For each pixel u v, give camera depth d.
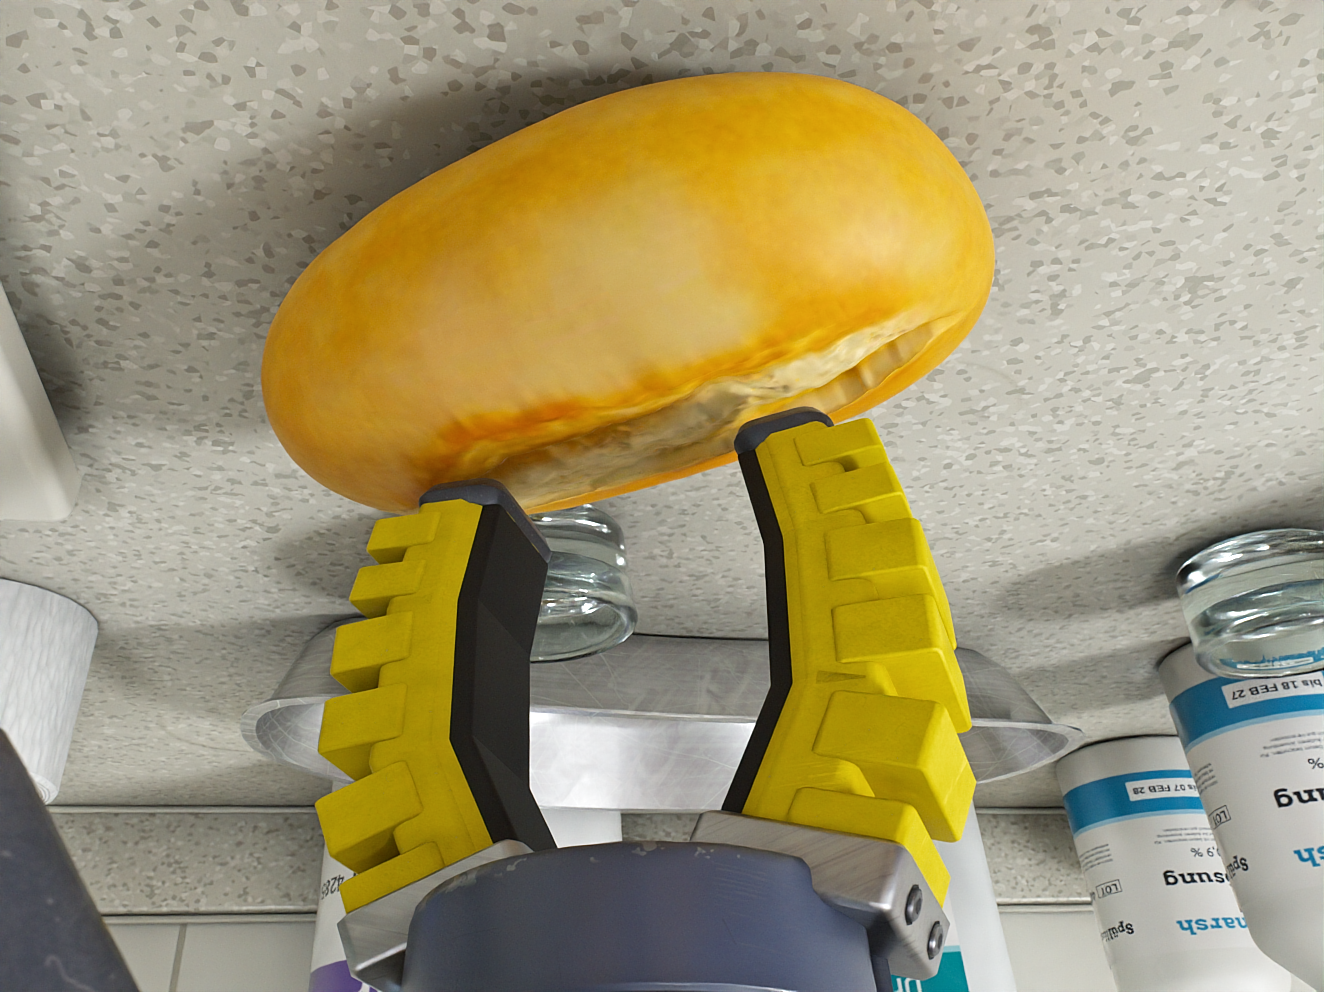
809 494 0.164
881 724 0.135
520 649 0.182
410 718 0.157
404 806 0.147
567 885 0.118
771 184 0.167
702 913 0.115
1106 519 0.337
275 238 0.225
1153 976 0.454
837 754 0.134
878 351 0.193
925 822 0.143
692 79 0.177
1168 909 0.461
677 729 0.444
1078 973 0.561
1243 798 0.381
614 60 0.193
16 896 0.054
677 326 0.173
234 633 0.376
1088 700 0.465
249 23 0.184
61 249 0.225
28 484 0.258
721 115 0.169
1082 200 0.226
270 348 0.208
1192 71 0.200
